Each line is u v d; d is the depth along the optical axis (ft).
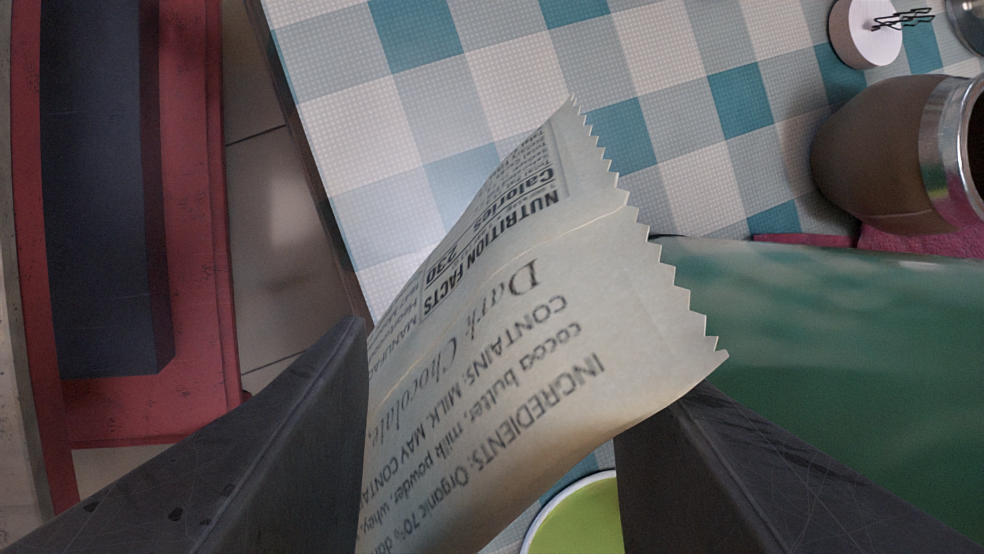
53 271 2.174
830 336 0.436
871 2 0.965
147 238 2.277
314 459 0.227
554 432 0.230
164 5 2.477
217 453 0.186
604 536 0.837
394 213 0.856
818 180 1.000
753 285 0.558
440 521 0.267
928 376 0.346
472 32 0.859
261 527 0.177
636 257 0.247
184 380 2.644
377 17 0.826
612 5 0.906
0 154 0.686
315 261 3.223
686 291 0.224
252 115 3.077
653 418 0.240
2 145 0.691
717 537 0.177
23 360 0.729
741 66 0.969
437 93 0.856
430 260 0.370
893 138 0.799
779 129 0.997
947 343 0.347
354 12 0.818
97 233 2.206
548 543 0.902
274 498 0.188
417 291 0.350
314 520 0.225
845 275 0.478
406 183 0.857
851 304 0.441
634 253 0.249
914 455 0.333
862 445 0.372
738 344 0.523
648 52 0.927
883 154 0.816
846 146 0.879
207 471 0.177
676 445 0.214
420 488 0.277
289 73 0.805
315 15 0.806
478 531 0.263
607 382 0.223
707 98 0.958
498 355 0.254
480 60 0.866
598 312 0.238
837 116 0.935
